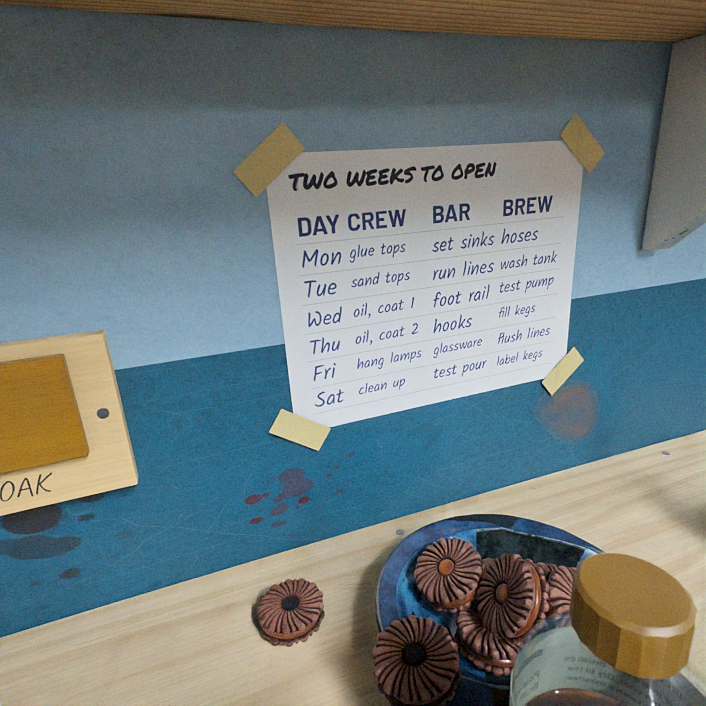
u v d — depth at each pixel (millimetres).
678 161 428
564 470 528
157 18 291
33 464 319
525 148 400
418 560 351
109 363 324
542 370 478
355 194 362
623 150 437
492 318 439
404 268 393
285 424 395
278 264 357
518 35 365
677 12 339
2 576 355
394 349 413
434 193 384
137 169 310
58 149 293
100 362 322
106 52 287
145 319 337
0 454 310
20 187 292
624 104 423
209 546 407
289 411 396
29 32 273
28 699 318
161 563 396
